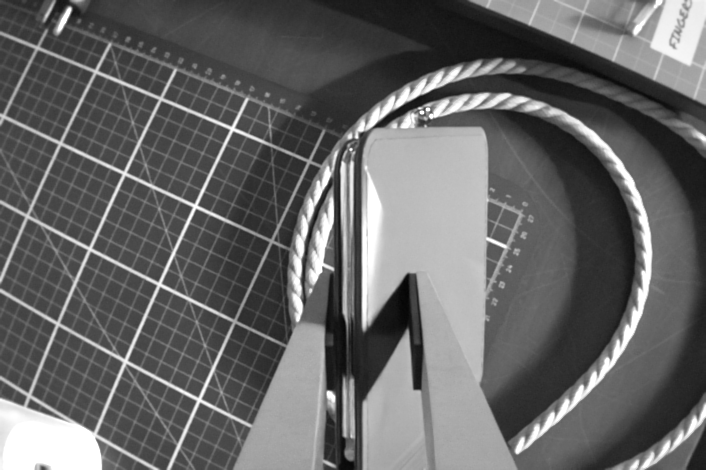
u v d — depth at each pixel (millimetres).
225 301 459
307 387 165
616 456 427
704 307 432
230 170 468
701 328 431
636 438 427
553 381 437
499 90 460
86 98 484
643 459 417
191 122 474
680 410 427
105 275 468
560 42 431
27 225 478
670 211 441
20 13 498
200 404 453
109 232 471
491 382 440
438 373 169
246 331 455
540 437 434
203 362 456
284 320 454
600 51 426
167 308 462
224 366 454
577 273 443
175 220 468
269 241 460
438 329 184
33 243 476
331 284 205
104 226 472
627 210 444
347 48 472
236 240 462
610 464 427
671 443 416
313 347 178
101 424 457
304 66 473
